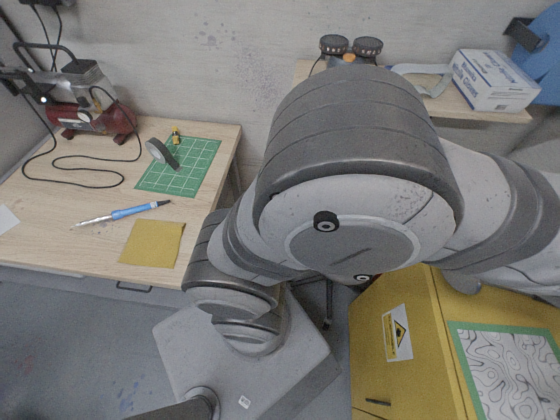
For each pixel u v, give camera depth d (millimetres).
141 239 711
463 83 662
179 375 516
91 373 1255
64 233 723
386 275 907
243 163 1233
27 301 1463
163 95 980
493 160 137
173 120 1054
